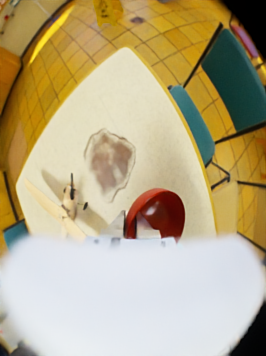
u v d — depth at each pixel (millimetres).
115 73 240
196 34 501
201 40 501
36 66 1232
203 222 215
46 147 332
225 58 115
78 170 302
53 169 331
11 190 1762
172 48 681
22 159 1479
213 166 740
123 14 730
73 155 302
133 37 782
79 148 294
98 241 106
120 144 260
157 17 616
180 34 592
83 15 868
